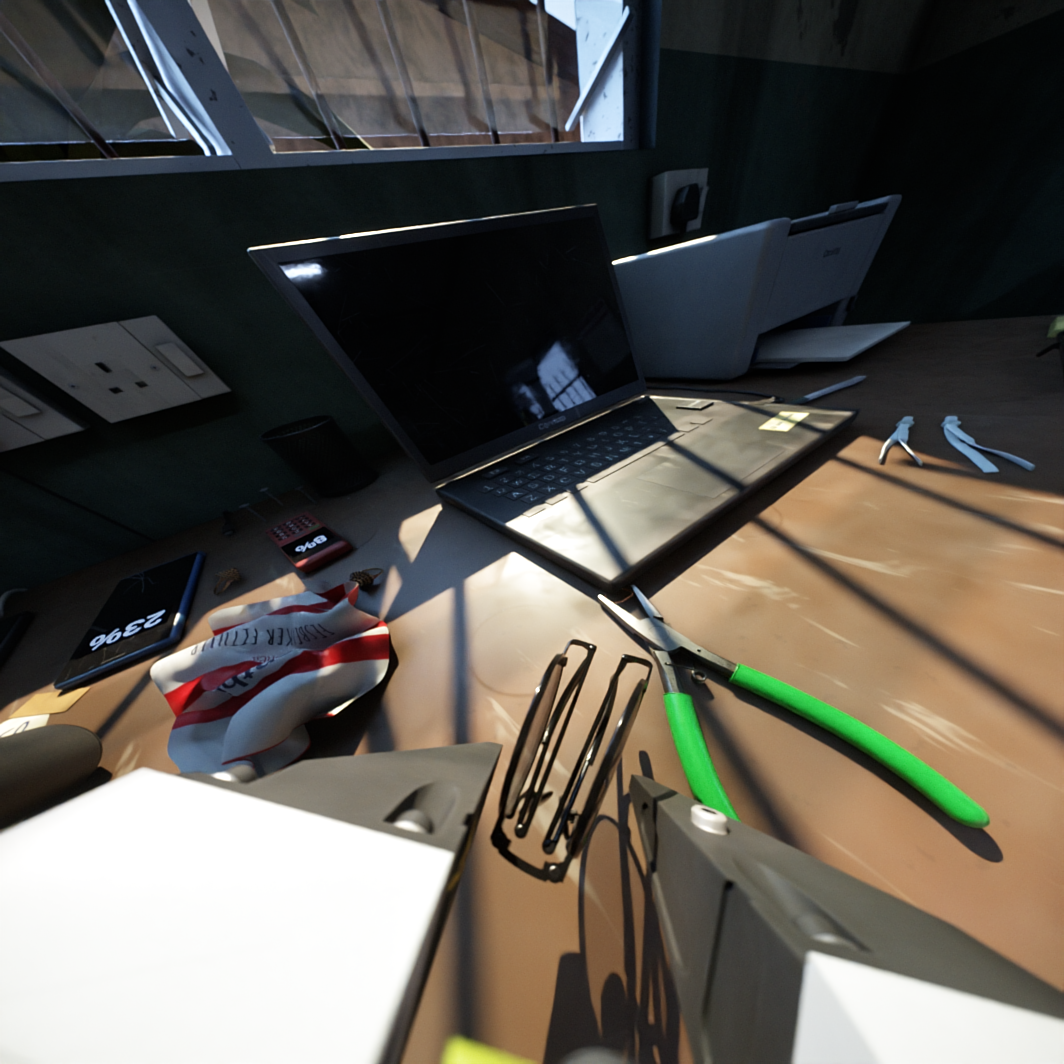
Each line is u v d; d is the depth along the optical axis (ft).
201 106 0.961
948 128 2.434
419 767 0.208
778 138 2.080
